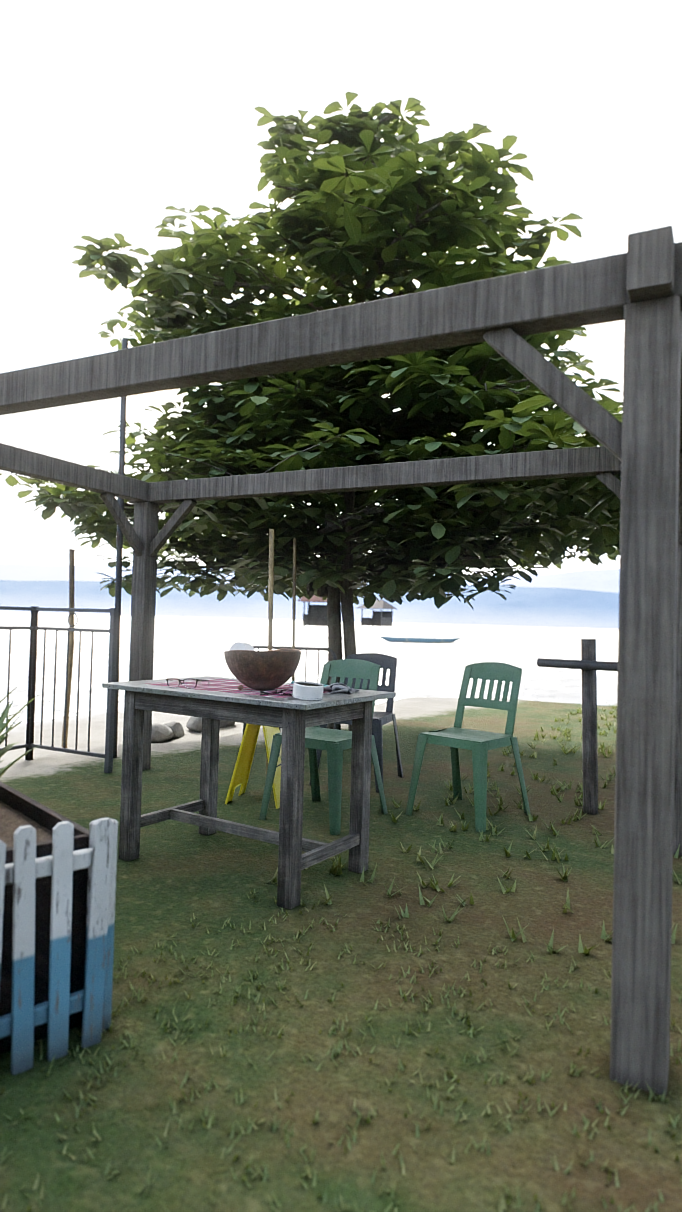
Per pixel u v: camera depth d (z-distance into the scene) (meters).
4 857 1.578
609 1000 1.981
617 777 1.645
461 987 1.999
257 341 2.145
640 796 1.622
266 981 2.034
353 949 2.247
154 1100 1.521
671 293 1.623
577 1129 1.468
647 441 1.640
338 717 2.790
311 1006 1.909
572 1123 1.486
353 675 3.962
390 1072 1.638
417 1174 1.337
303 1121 1.470
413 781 3.847
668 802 1.596
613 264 1.697
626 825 1.633
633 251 1.608
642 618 1.632
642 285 1.597
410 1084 1.597
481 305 1.839
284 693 2.707
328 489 4.176
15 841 1.595
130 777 3.003
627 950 1.624
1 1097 1.518
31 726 5.006
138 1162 1.348
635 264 1.605
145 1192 1.270
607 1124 1.486
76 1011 1.697
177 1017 1.839
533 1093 1.578
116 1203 1.252
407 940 2.322
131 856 3.007
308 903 2.603
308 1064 1.659
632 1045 1.613
